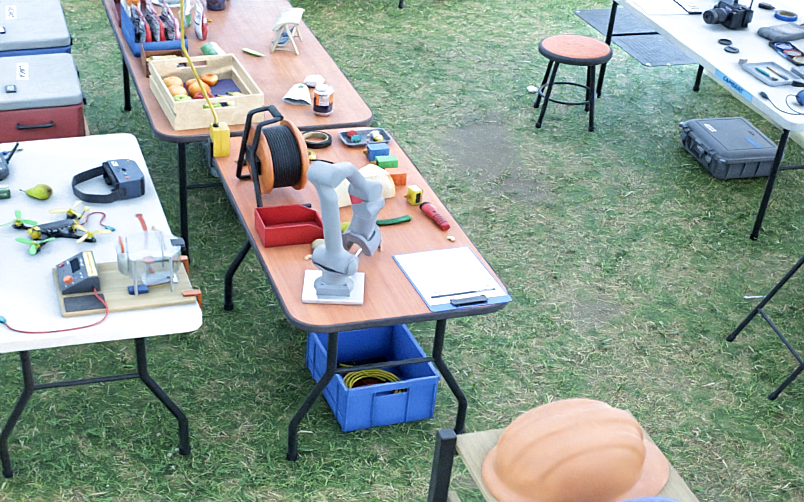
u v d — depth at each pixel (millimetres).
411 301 3570
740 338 4694
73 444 3942
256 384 4291
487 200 5483
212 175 5533
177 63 4796
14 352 4360
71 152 4215
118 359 4360
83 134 4885
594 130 6102
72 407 4126
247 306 4690
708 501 3911
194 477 3876
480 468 1968
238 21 5300
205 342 4482
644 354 4573
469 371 4429
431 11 7375
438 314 3532
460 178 5619
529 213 5381
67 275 3503
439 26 7200
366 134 4441
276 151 3850
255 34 5185
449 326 4656
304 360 4428
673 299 4897
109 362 4347
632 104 6437
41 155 4186
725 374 4494
